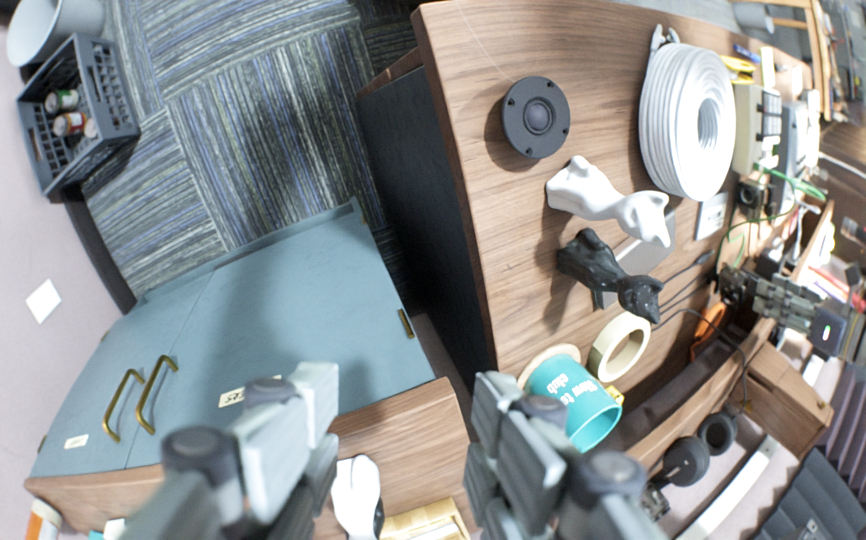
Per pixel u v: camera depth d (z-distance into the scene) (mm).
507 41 198
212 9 583
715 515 287
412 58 267
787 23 766
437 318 790
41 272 449
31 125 377
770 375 312
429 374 283
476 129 224
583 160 237
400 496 314
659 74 210
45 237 479
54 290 487
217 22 608
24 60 248
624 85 236
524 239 278
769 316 273
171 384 359
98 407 342
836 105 522
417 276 876
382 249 1052
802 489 189
